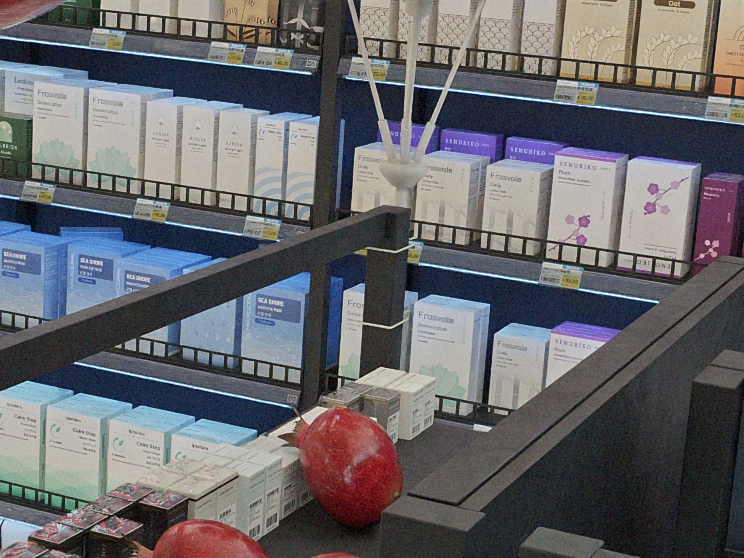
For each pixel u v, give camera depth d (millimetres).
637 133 3018
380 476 1356
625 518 1183
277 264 1457
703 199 2617
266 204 2945
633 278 2657
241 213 2939
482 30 2714
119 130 3041
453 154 2850
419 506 867
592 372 1139
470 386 2857
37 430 3249
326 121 2830
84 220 3558
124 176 3033
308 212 2910
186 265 3106
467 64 2716
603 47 2635
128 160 3045
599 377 1128
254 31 2893
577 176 2692
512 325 2925
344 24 2801
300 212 2916
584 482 1062
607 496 1124
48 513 3233
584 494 1067
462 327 2830
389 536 857
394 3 2791
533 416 1032
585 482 1064
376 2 2783
